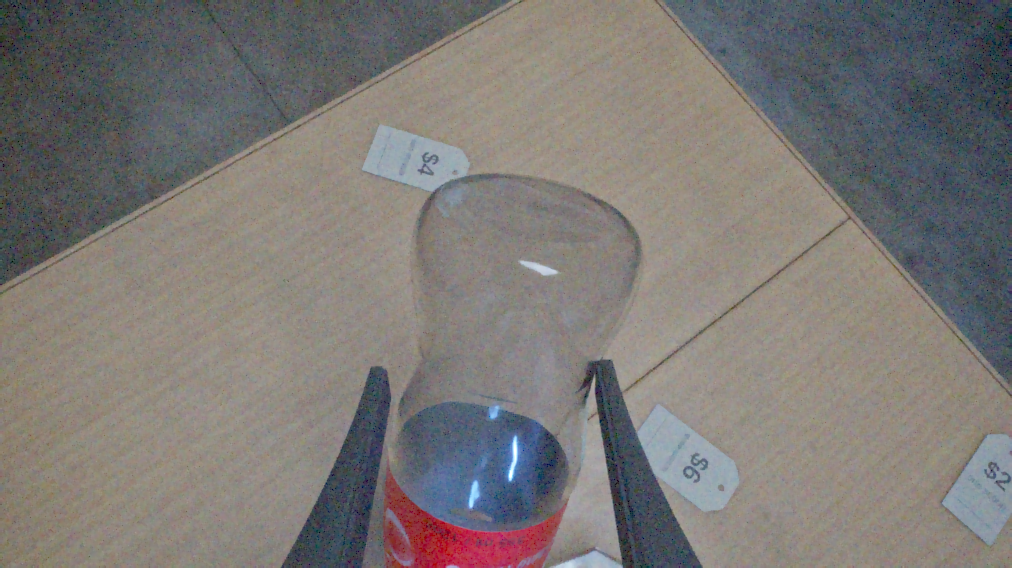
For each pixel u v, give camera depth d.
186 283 0.398
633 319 0.416
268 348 0.391
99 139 1.377
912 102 1.580
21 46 1.422
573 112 0.454
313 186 0.423
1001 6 1.688
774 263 0.435
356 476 0.164
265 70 1.456
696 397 0.405
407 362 0.396
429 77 0.452
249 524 0.363
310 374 0.389
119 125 1.390
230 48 1.464
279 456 0.375
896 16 1.649
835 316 0.428
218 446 0.373
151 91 1.418
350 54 1.485
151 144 1.384
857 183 1.503
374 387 0.190
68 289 0.391
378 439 0.183
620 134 0.453
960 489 0.401
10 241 1.301
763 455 0.398
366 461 0.169
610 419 0.177
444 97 0.449
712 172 0.450
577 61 0.466
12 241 1.301
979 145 1.561
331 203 0.420
